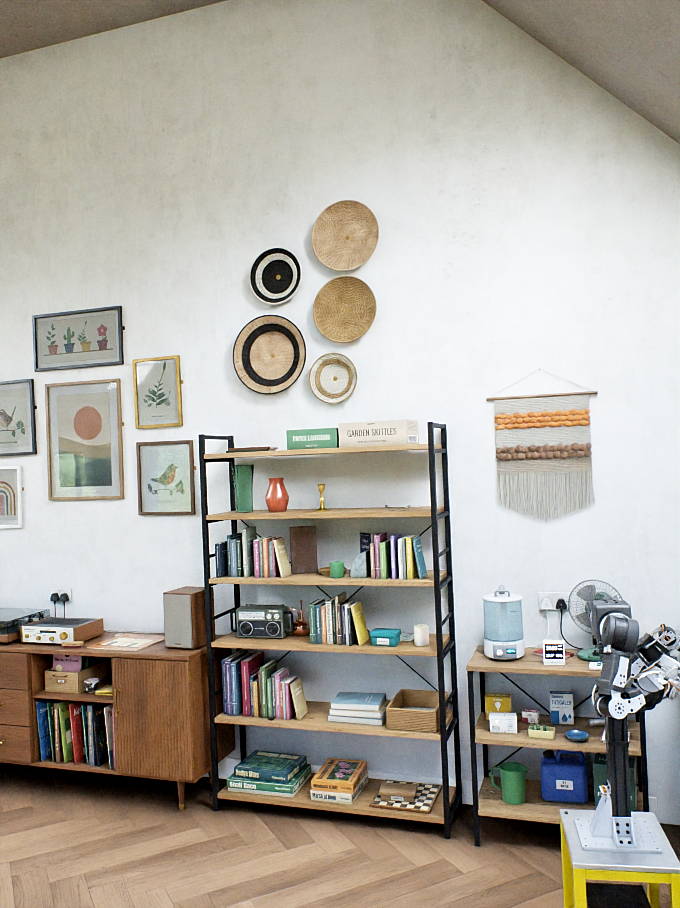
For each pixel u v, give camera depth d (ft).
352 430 11.961
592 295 11.784
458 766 12.329
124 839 11.710
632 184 11.590
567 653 11.383
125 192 14.436
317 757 13.279
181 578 14.110
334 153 13.104
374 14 12.861
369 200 12.911
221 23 13.772
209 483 13.912
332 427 13.150
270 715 12.408
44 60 15.004
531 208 12.066
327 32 13.130
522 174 12.106
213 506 13.889
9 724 13.426
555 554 11.985
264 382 13.423
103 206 14.594
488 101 12.268
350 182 13.016
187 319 14.033
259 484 13.595
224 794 12.486
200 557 13.981
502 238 12.212
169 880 10.496
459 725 12.485
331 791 12.018
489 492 12.305
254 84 13.573
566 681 11.945
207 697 12.853
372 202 12.895
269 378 13.477
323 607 12.102
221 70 13.778
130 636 13.882
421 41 12.609
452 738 12.524
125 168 14.433
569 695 11.473
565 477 11.865
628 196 11.609
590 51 10.946
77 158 14.774
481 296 12.325
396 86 12.749
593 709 11.820
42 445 15.082
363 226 12.917
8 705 13.429
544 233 12.005
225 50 13.750
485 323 12.307
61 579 14.960
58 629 13.478
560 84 11.913
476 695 12.394
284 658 13.464
